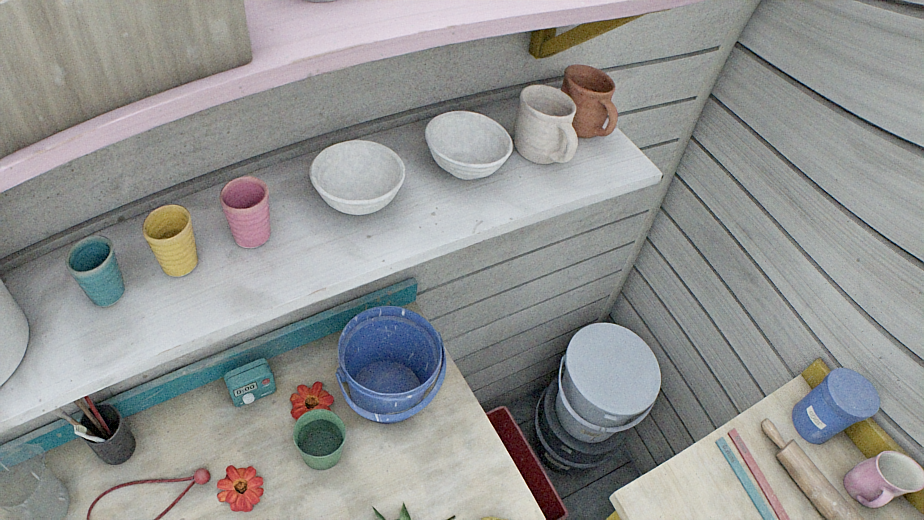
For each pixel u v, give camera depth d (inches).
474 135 33.12
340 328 50.07
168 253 29.43
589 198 32.21
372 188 32.49
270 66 19.03
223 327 29.79
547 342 70.83
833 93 33.68
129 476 46.25
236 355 47.56
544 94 31.62
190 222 29.13
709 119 43.45
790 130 36.95
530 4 20.45
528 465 74.39
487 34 20.50
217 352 47.74
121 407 47.10
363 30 19.78
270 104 31.04
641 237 58.56
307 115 32.55
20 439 45.76
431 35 19.87
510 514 42.47
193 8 16.66
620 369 61.63
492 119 35.34
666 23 34.20
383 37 19.47
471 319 59.01
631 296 65.72
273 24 20.41
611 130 32.02
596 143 34.01
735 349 51.79
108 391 46.22
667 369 63.97
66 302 31.43
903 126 31.48
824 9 32.74
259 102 30.68
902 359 35.60
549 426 70.43
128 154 30.26
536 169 33.11
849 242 36.08
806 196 37.80
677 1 21.47
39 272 32.62
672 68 38.23
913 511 37.49
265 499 44.60
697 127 45.16
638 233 57.69
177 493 45.34
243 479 44.38
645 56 36.37
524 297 59.52
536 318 64.43
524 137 32.14
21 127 17.70
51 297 31.70
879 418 38.37
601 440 68.19
